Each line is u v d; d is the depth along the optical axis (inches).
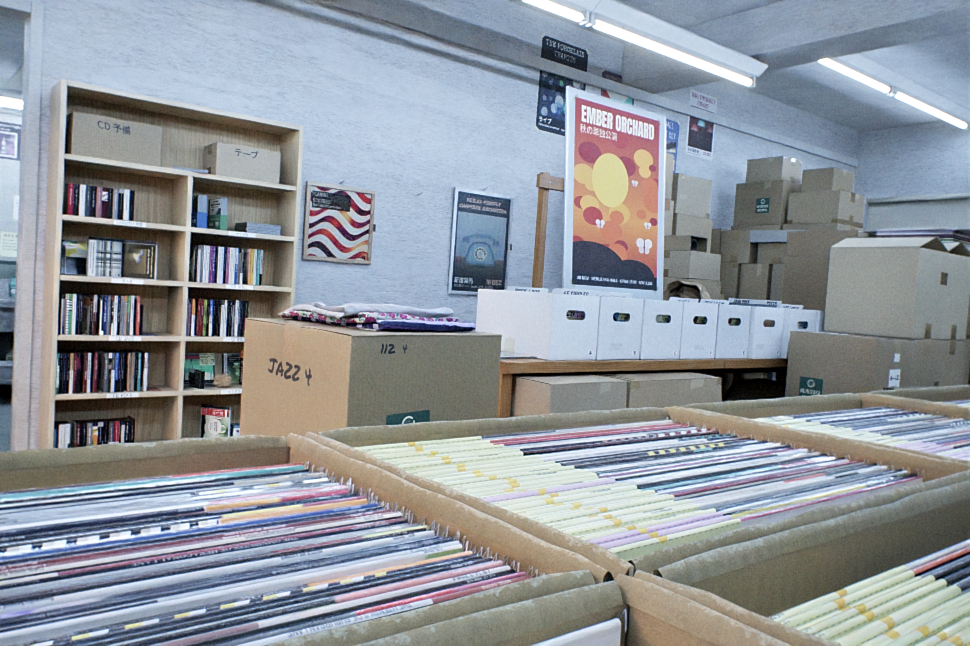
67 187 106.51
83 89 106.30
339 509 13.19
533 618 8.70
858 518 13.54
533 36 165.26
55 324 105.68
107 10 113.99
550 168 171.21
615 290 123.62
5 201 259.74
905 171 243.52
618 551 12.25
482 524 11.98
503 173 163.00
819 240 144.30
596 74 177.87
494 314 98.52
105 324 110.21
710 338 109.76
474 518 12.17
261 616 8.89
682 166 199.78
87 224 113.97
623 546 12.37
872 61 183.36
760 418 27.21
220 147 118.33
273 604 9.15
